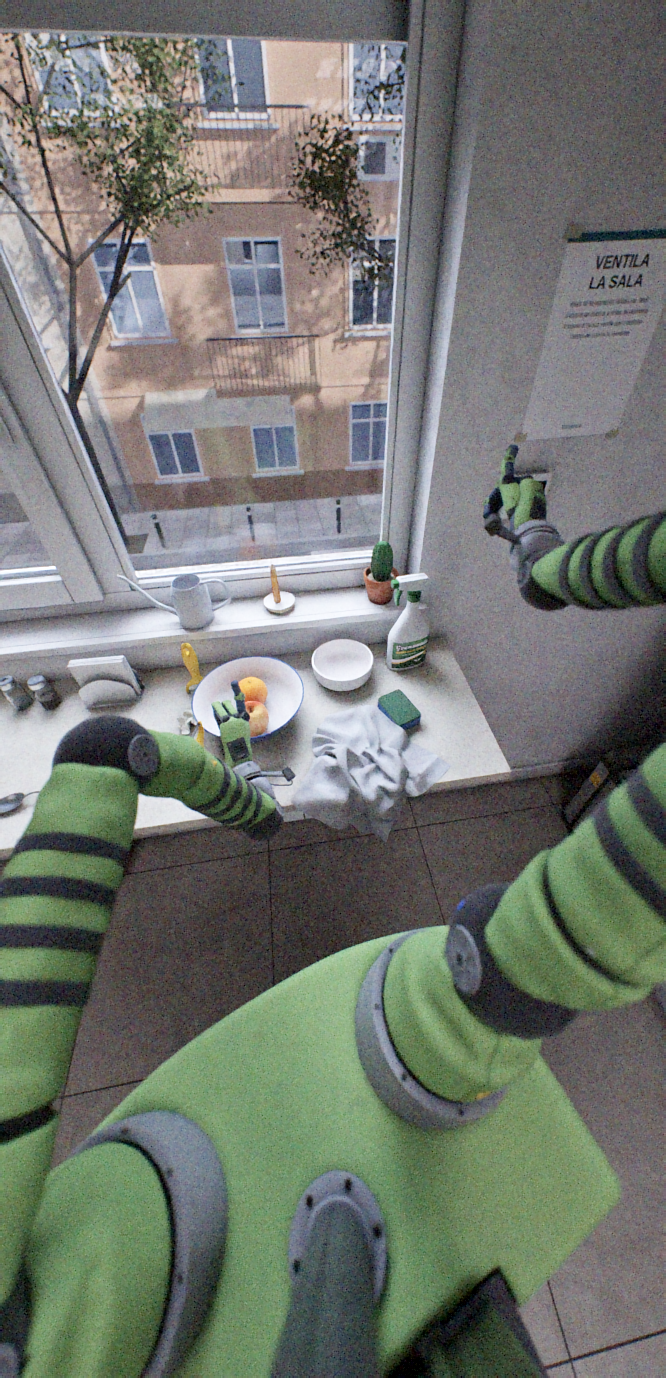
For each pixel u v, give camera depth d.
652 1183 1.099
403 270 0.747
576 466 0.940
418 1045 0.414
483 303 0.714
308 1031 0.502
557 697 1.539
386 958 0.515
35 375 0.765
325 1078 0.474
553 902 0.315
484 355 0.766
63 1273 0.302
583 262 0.696
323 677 1.045
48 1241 0.322
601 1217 0.409
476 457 0.891
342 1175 0.421
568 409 0.852
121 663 0.995
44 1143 0.303
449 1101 0.429
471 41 0.568
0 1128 0.287
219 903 1.571
